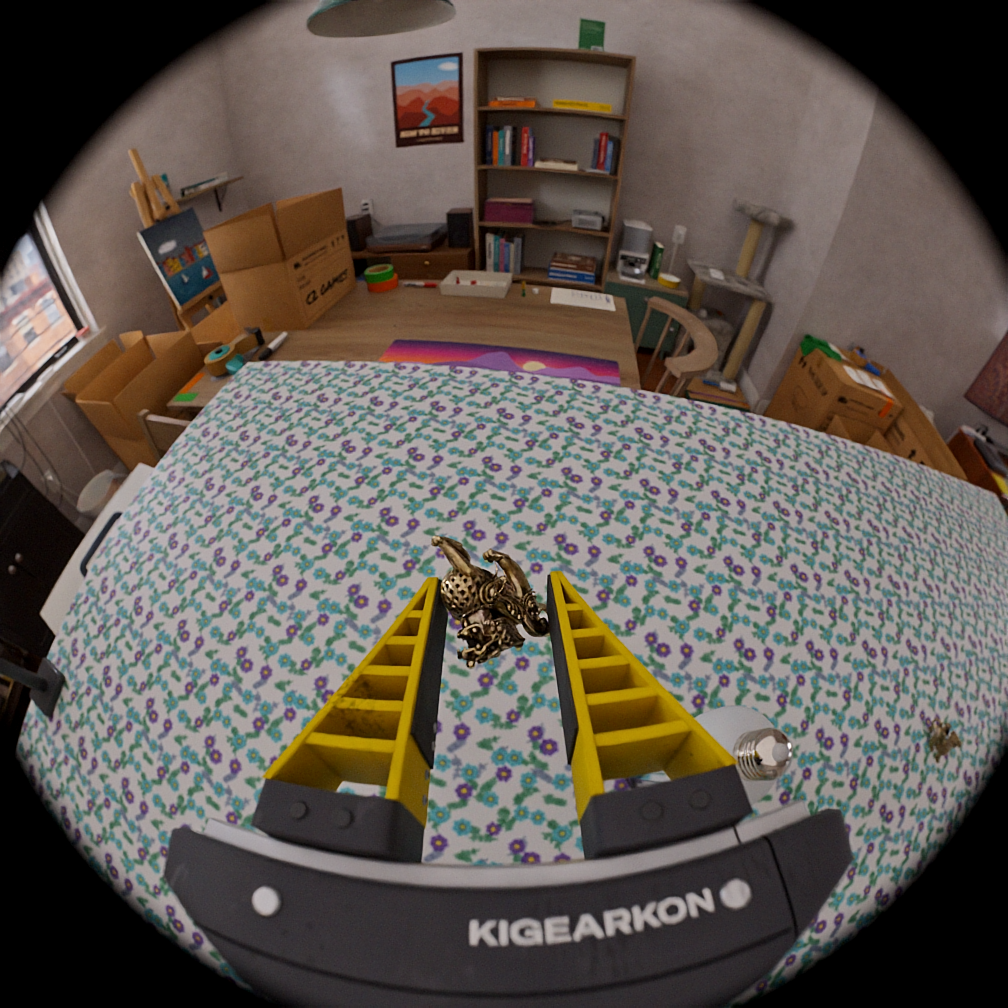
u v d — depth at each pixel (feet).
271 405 1.678
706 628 1.048
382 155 5.636
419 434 1.538
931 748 0.657
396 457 1.456
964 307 3.227
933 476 1.549
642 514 1.313
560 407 1.666
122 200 3.264
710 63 3.229
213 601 1.039
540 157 5.417
